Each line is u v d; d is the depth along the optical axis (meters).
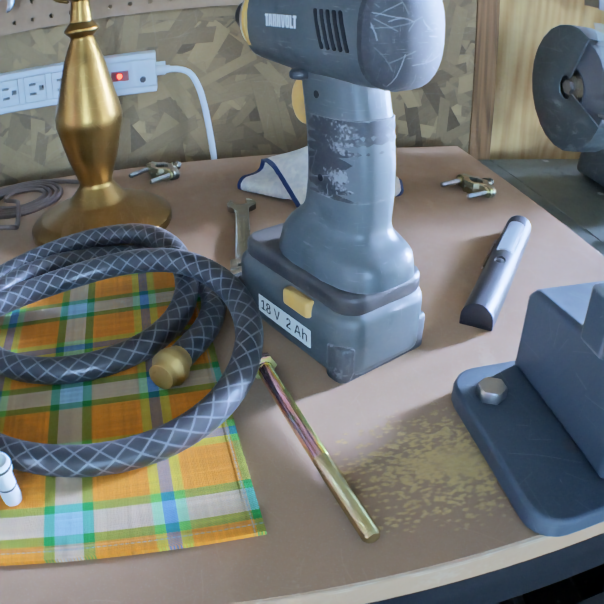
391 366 0.392
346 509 0.281
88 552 0.259
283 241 0.395
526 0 0.870
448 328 0.429
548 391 0.326
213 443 0.328
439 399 0.363
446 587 0.312
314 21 0.296
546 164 0.896
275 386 0.357
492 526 0.277
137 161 0.802
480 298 0.427
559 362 0.312
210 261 0.421
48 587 0.241
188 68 0.754
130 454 0.298
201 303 0.432
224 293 0.402
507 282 0.462
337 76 0.312
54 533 0.267
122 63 0.704
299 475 0.312
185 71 0.738
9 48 0.681
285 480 0.309
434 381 0.378
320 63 0.310
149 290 0.471
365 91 0.318
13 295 0.409
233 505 0.289
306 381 0.380
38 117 0.738
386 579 0.254
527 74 0.938
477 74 0.835
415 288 0.381
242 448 0.329
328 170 0.347
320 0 0.290
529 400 0.337
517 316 0.442
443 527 0.279
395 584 0.257
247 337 0.365
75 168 0.543
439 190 0.666
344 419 0.350
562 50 0.697
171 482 0.302
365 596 0.257
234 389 0.336
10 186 0.697
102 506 0.285
